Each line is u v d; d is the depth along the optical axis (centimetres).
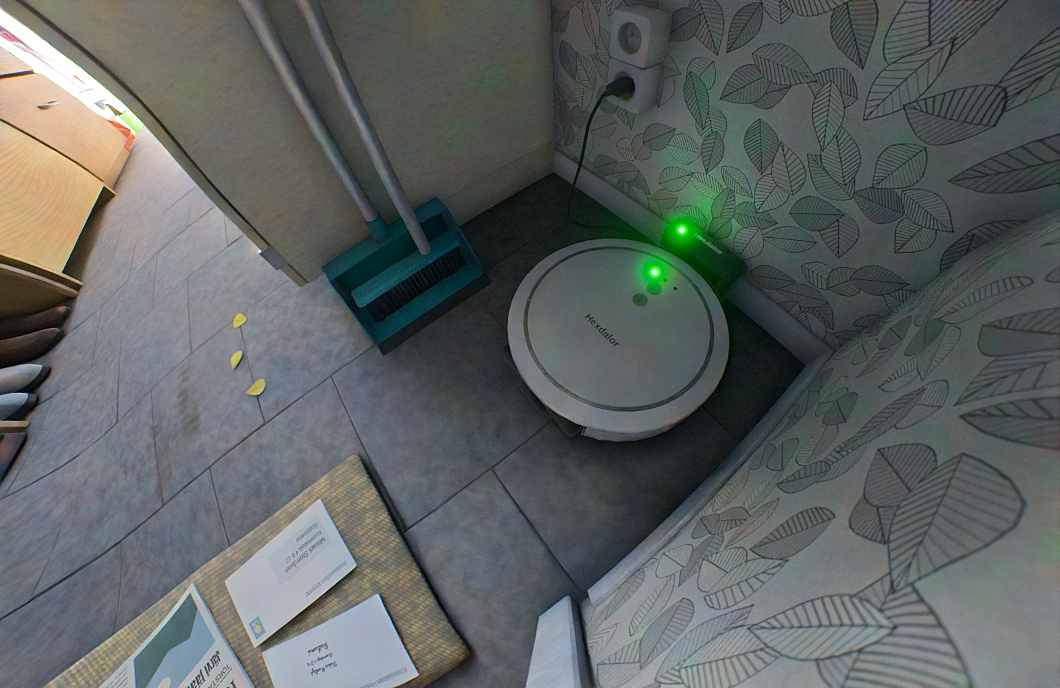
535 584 38.3
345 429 50.7
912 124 20.6
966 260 21.2
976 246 21.0
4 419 58.4
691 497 39.8
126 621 37.0
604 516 41.3
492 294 59.7
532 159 67.8
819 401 32.2
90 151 118.9
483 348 54.8
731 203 43.5
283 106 34.8
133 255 88.1
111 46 20.7
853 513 14.0
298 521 42.6
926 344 19.2
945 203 21.5
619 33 36.3
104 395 60.1
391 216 57.0
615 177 60.0
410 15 35.7
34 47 207.9
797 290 42.2
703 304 44.8
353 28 33.1
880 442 16.7
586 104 54.0
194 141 30.2
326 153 39.4
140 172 130.3
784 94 29.0
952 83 17.7
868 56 20.3
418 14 36.2
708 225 49.2
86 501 47.3
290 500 45.9
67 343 72.4
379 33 35.4
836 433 23.2
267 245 46.1
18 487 50.5
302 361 57.5
